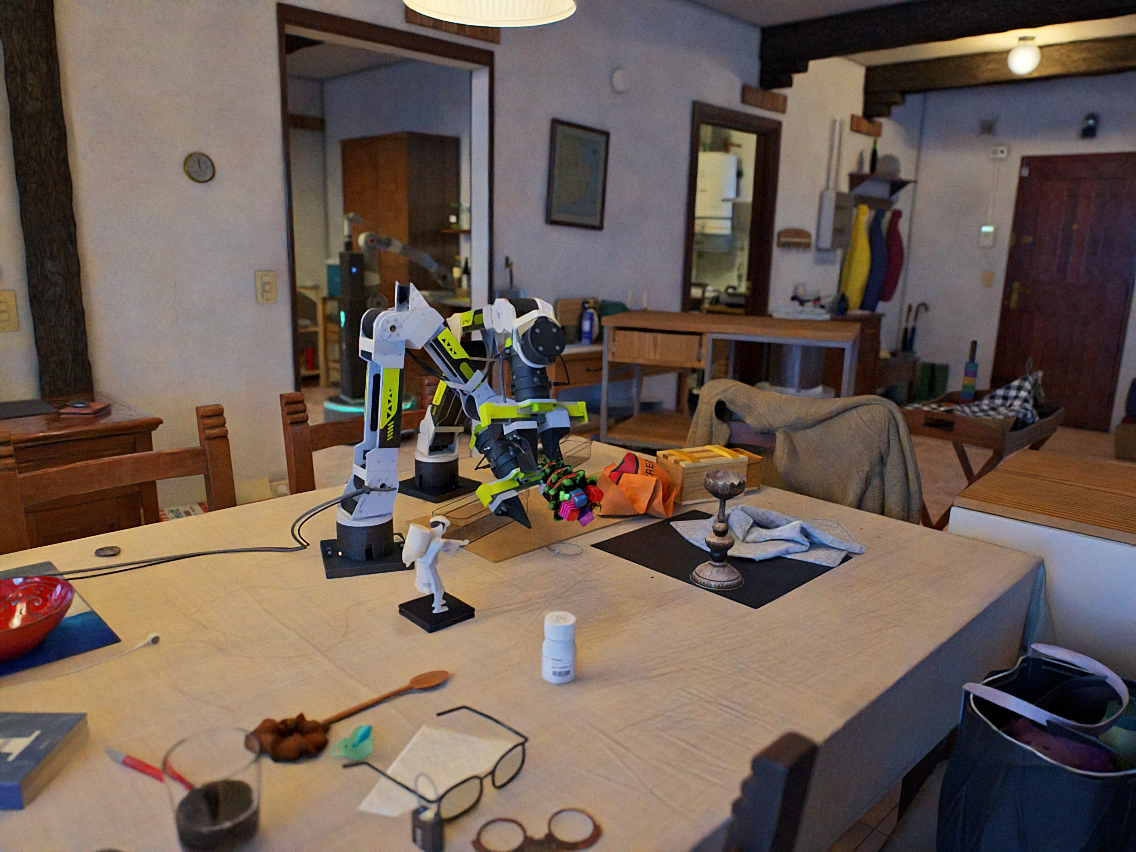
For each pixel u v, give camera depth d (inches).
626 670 41.61
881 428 71.89
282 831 29.62
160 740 34.68
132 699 37.65
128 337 109.91
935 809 49.55
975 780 40.79
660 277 186.65
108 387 109.25
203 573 51.84
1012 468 79.34
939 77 221.18
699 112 185.02
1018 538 66.30
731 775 33.41
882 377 245.83
